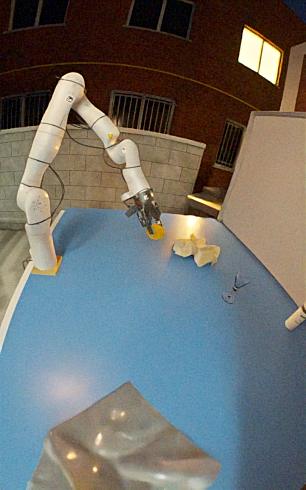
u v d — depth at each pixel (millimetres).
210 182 3706
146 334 480
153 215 656
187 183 2040
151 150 1734
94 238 861
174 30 1573
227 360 425
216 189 3049
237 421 257
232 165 3492
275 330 527
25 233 1976
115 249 815
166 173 1926
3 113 1941
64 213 1040
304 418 208
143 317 531
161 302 597
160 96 2442
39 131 375
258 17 1082
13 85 1663
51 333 412
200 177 3602
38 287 535
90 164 1717
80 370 347
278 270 813
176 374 382
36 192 429
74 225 935
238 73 2132
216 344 474
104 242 847
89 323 474
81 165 1702
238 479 114
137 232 986
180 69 2116
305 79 490
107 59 1840
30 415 204
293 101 666
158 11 1245
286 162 722
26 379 277
